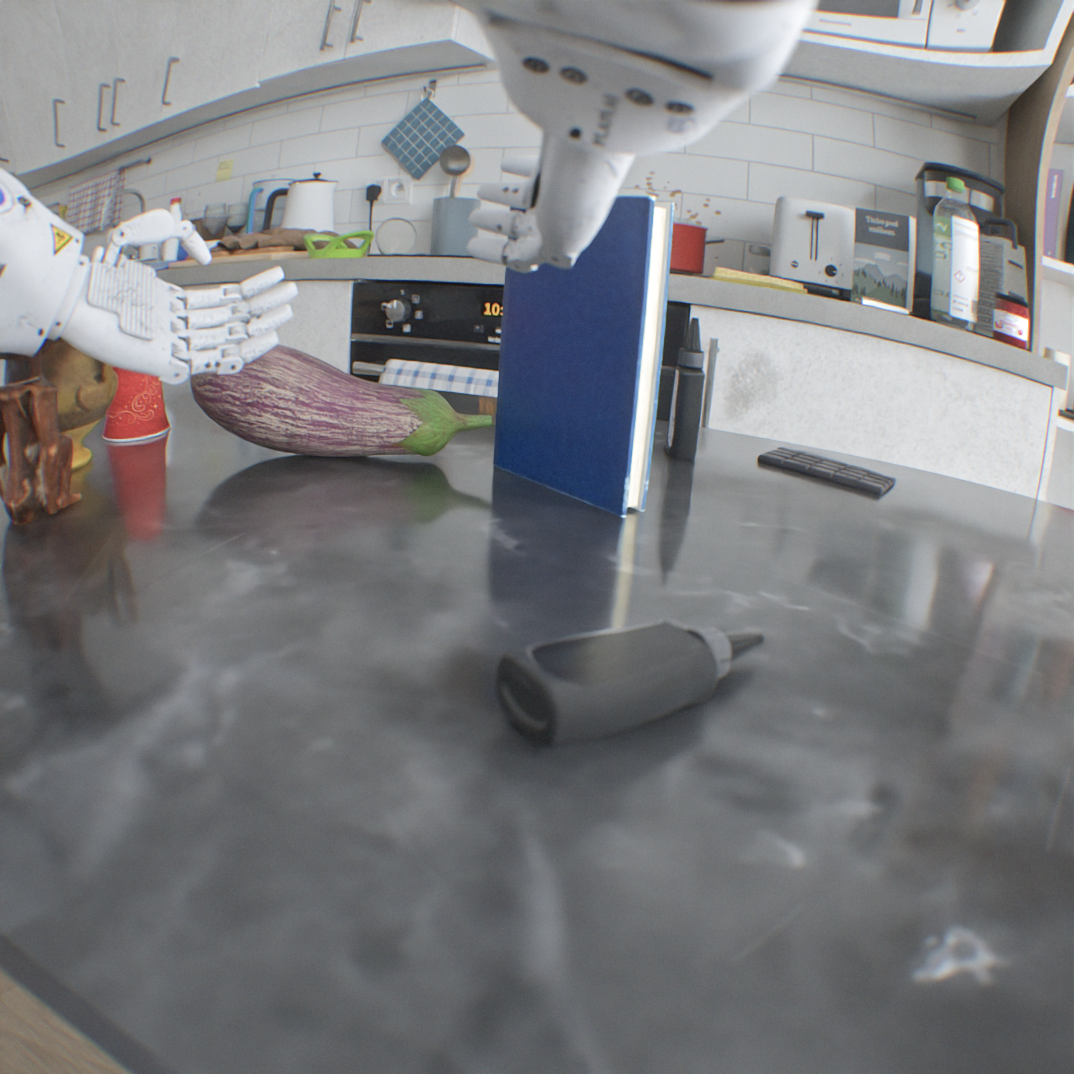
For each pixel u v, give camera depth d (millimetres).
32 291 294
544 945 180
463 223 1656
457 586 395
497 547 450
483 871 207
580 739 261
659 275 476
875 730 285
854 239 1130
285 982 154
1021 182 1085
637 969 172
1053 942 160
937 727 285
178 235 411
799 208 1194
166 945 153
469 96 1652
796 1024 147
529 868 210
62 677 267
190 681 285
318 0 1364
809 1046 138
